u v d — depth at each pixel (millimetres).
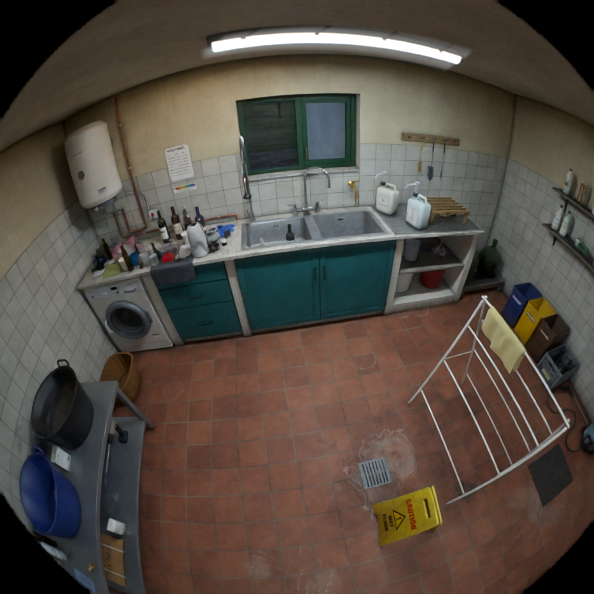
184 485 1597
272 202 2413
